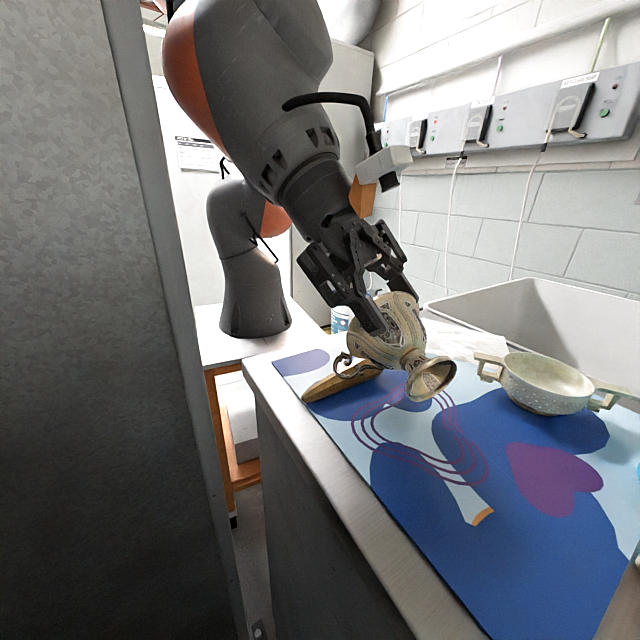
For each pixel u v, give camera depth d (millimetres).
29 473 214
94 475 242
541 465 257
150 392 241
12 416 195
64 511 240
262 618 783
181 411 263
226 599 425
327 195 256
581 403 287
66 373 202
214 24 226
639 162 942
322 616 335
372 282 2201
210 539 354
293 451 279
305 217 267
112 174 175
